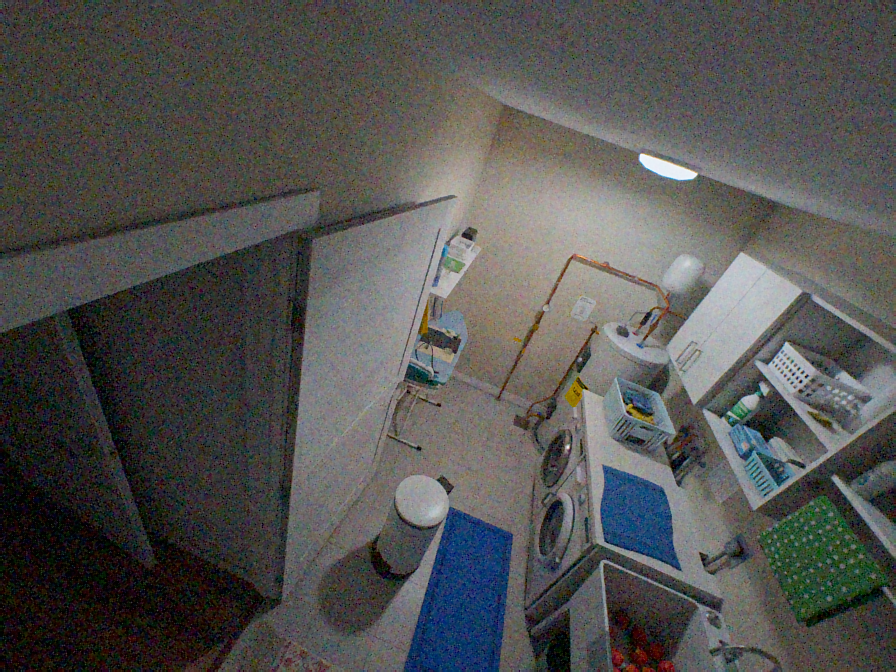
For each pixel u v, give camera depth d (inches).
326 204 34.94
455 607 84.39
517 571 95.58
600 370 111.25
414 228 50.39
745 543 66.17
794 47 7.73
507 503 111.64
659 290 109.03
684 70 12.11
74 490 69.12
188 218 20.72
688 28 8.73
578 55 15.30
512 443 133.02
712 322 80.90
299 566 75.35
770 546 51.50
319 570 82.65
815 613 43.00
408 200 57.10
